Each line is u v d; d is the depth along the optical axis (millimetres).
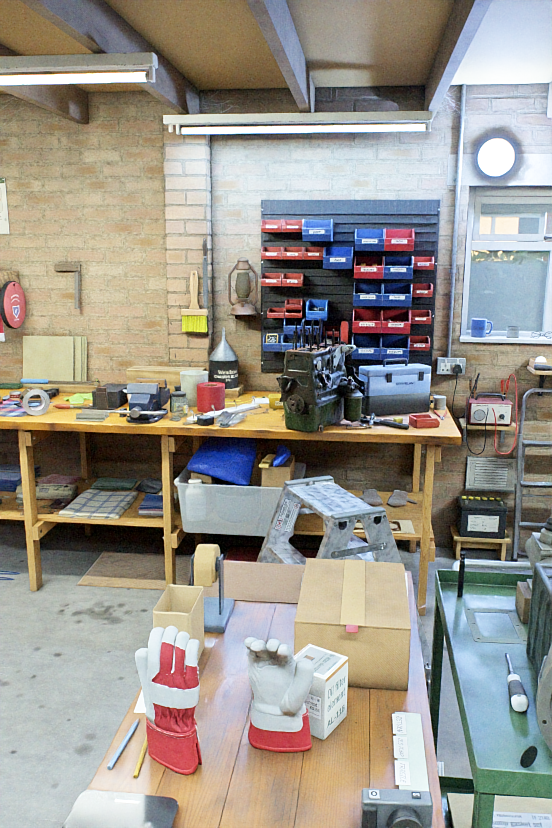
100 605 3463
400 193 3764
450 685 2842
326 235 3661
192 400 3650
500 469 4004
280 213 3849
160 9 2499
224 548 4129
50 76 2477
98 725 2592
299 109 3732
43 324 4152
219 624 1750
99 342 4135
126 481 4100
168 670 1259
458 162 3678
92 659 3008
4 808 2204
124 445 4257
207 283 3855
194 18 2596
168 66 3192
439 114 3659
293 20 2613
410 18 2582
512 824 1920
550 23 2626
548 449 3965
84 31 2254
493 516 3897
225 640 1713
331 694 1365
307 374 3094
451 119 3656
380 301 3702
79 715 2647
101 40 2397
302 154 3779
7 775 2342
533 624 1572
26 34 2799
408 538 3383
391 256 3830
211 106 3781
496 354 3887
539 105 3594
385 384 3470
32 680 2859
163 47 2974
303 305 3922
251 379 4076
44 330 4160
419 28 2698
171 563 3475
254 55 3091
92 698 2747
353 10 2499
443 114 3657
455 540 3952
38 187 3982
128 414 3492
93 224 3991
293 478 3475
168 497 3401
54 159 3938
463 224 3761
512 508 4059
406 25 2663
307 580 1701
